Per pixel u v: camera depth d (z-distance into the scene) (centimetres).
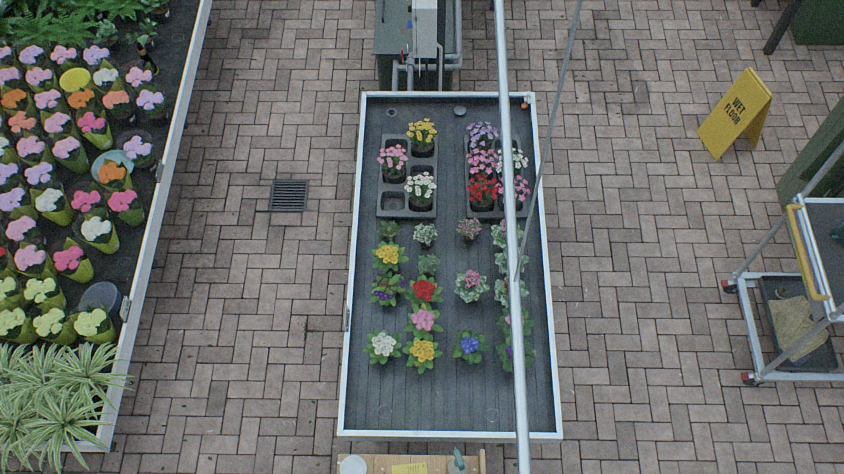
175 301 437.6
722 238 454.3
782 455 386.8
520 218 373.8
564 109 508.5
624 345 419.4
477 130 381.7
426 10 369.7
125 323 352.5
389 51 452.2
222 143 497.6
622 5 559.7
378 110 417.6
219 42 545.8
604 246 452.6
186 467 388.0
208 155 492.5
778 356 366.6
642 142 493.0
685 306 431.3
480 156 372.1
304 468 386.9
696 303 432.2
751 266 444.1
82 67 440.8
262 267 448.7
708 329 423.7
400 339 345.9
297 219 465.8
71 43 433.6
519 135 399.7
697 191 472.3
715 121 478.1
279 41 545.4
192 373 414.5
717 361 413.8
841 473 381.7
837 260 333.0
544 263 356.9
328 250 453.9
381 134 408.8
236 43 544.9
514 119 412.9
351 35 547.5
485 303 354.8
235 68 532.4
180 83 444.3
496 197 379.3
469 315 352.1
